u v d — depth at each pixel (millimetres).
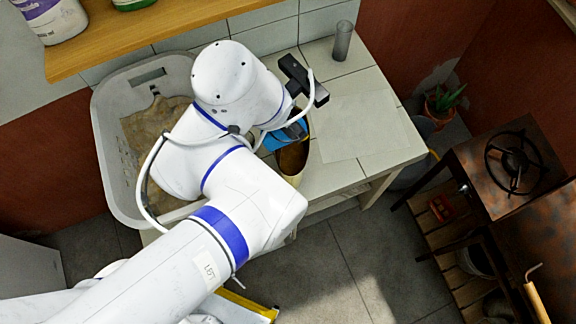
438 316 1605
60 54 626
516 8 1323
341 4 1095
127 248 1729
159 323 359
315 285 1670
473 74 1766
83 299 339
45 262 1508
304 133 713
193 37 980
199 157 516
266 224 477
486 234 1076
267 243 491
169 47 975
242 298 1458
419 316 1608
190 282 390
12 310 438
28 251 1405
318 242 1747
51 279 1502
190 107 539
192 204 773
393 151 1060
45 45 637
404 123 1095
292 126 693
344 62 1181
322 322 1605
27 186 1272
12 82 822
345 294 1653
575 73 1162
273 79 559
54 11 568
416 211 1544
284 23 1078
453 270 1444
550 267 824
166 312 365
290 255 1724
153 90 999
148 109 1018
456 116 2015
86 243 1734
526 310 1260
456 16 1420
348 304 1635
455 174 1112
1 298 1109
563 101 1268
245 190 488
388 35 1369
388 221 1785
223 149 520
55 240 1735
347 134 1080
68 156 1229
